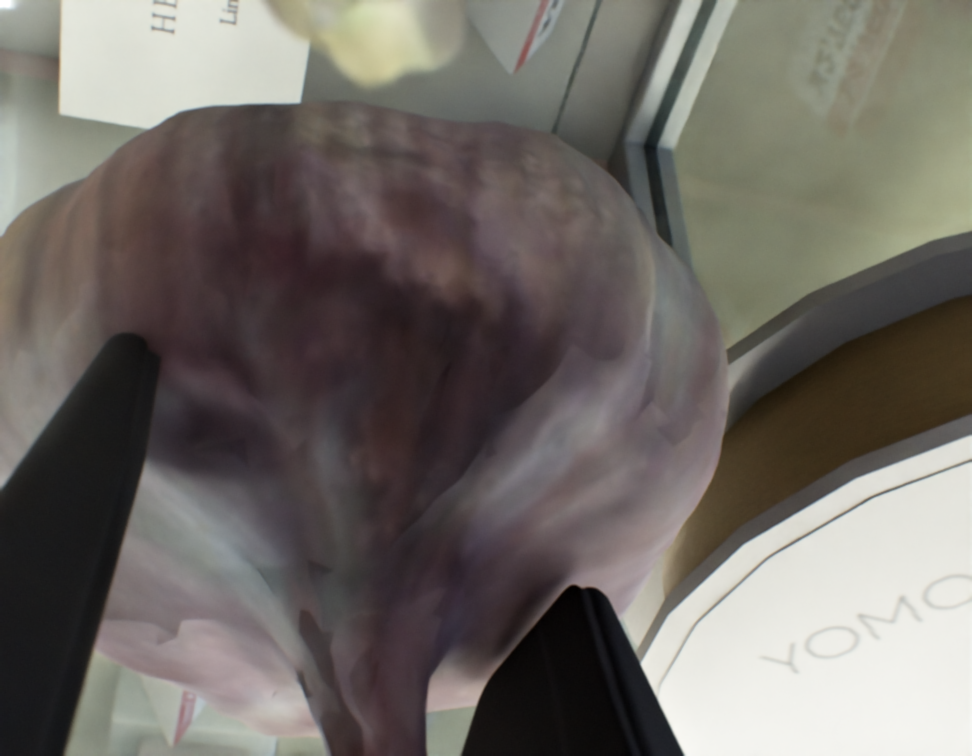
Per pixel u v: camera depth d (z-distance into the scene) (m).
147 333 0.093
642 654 0.141
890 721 0.150
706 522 0.146
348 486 0.092
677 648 0.139
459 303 0.095
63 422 0.077
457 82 0.594
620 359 0.100
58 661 0.062
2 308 0.102
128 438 0.079
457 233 0.097
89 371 0.084
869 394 0.133
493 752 0.101
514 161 0.103
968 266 0.131
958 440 0.118
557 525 0.103
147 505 0.097
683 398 0.107
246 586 0.096
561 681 0.099
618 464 0.103
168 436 0.094
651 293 0.104
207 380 0.092
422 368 0.095
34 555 0.066
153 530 0.098
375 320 0.094
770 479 0.137
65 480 0.072
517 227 0.098
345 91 0.595
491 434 0.095
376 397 0.094
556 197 0.101
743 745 0.153
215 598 0.098
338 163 0.096
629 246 0.103
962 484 0.122
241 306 0.092
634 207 0.109
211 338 0.091
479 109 0.604
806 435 0.136
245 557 0.095
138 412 0.083
